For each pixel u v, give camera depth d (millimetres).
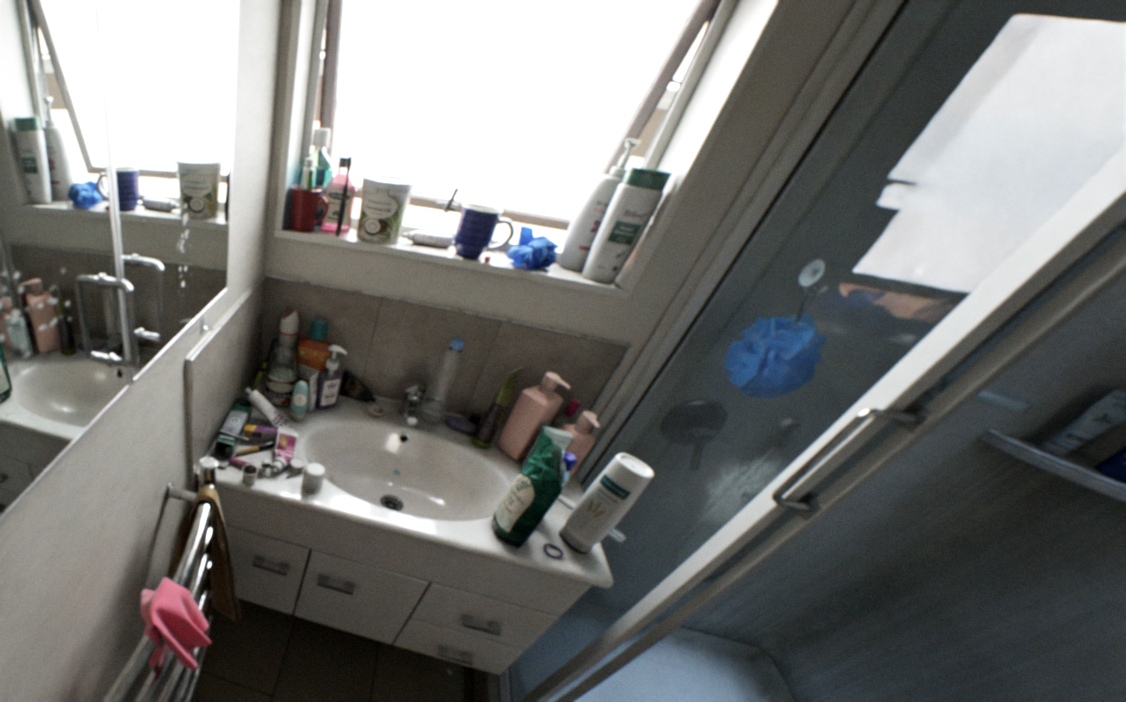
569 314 996
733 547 668
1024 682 764
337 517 963
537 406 1010
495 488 1057
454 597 1013
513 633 1020
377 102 1073
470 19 871
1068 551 748
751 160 720
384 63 996
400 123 1096
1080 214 342
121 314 519
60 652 640
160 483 869
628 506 772
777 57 634
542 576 886
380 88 1044
